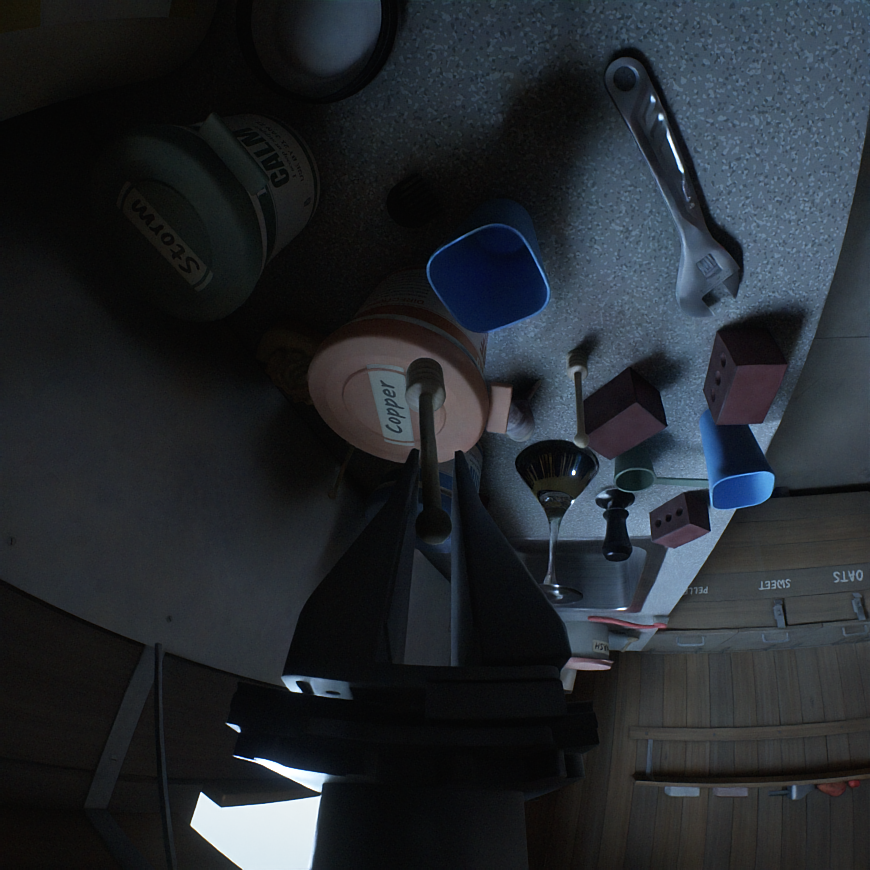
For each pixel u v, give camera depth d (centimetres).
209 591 35.6
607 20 13.2
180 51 15.5
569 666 111.6
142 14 10.6
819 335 96.5
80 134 20.7
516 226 17.7
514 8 13.9
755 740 132.4
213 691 33.8
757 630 126.2
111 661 24.5
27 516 19.9
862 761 96.0
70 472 23.6
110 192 15.8
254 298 36.5
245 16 13.3
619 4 12.3
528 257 25.0
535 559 112.5
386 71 18.2
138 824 20.0
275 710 6.4
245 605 39.9
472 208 25.4
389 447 31.3
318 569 52.8
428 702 6.4
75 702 20.6
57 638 20.7
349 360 24.1
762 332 25.2
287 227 23.4
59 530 22.3
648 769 147.7
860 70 9.3
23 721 16.3
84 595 23.4
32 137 17.0
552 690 6.6
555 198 23.3
